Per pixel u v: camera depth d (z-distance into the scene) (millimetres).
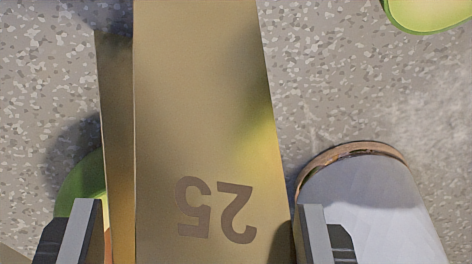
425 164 390
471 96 359
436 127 371
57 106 328
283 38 318
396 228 331
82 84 321
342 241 188
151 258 177
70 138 342
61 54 308
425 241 330
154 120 204
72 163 354
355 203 344
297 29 316
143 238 180
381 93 350
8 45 302
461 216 427
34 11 292
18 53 305
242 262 187
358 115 358
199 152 203
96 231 188
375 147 368
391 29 323
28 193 364
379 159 362
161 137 202
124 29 304
